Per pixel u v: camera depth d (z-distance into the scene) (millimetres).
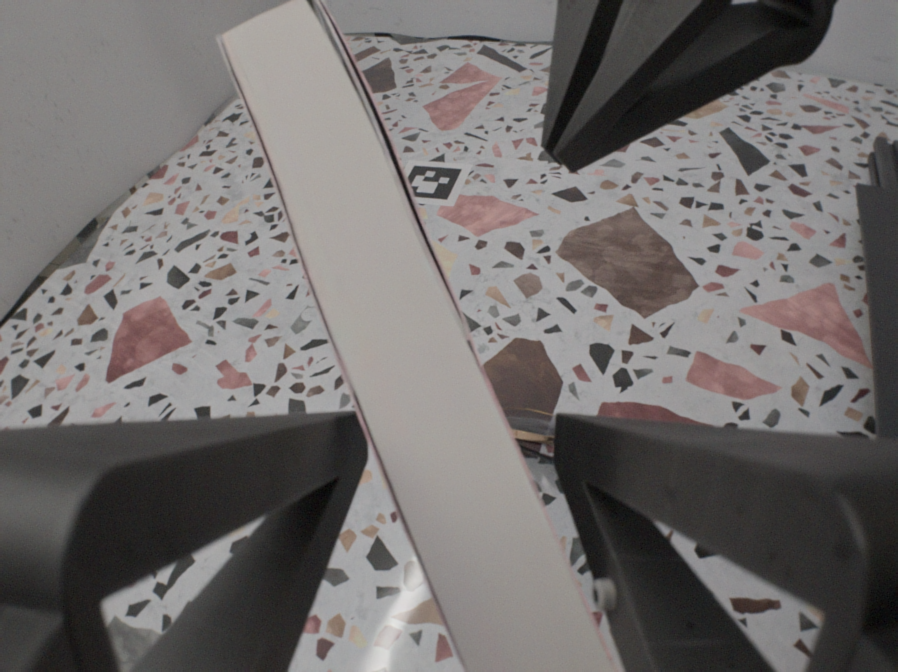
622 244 522
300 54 117
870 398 394
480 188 597
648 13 127
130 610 360
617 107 139
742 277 481
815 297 458
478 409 93
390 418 94
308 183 108
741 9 142
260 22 121
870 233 447
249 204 629
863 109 625
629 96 137
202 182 671
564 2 143
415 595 350
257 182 655
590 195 571
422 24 839
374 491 398
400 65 801
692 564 341
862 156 569
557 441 110
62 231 621
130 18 615
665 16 124
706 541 54
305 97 114
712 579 333
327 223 105
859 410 389
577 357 449
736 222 524
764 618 315
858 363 413
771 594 322
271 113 114
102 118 626
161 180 688
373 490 399
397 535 376
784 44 136
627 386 427
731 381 419
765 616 315
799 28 137
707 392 416
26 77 536
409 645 332
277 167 110
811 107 635
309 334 497
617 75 134
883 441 53
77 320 546
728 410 404
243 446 61
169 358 499
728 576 333
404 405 95
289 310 518
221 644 68
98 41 591
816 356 422
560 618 84
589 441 91
